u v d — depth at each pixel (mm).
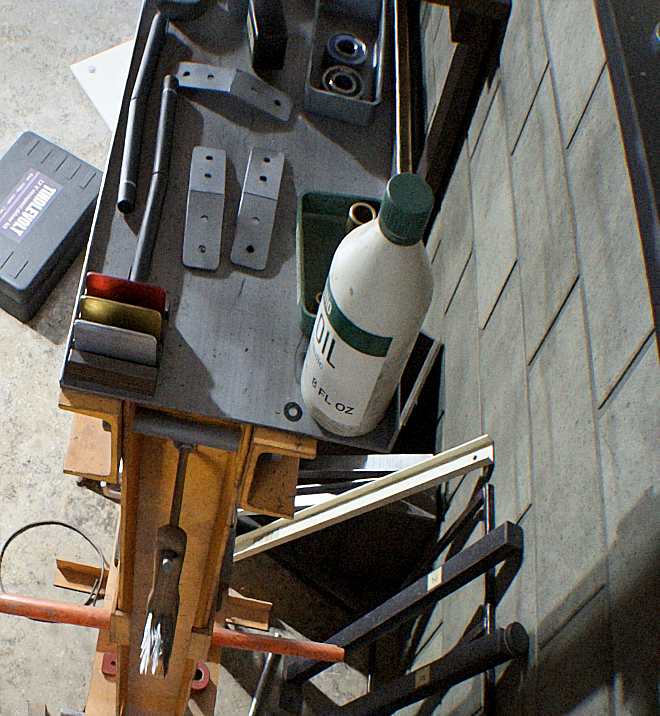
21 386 2166
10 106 2560
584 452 1074
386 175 624
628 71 537
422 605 1448
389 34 688
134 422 604
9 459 2086
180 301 579
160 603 697
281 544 1948
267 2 658
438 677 1301
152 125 645
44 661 1891
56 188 2270
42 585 1960
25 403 2147
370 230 443
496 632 1197
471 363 1620
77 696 1860
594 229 1106
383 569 1881
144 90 644
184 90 660
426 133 2232
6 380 2174
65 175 2287
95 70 2599
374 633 1572
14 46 2670
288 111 647
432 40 2252
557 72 1286
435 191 1985
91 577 1962
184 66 666
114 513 2027
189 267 589
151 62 656
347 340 471
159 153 617
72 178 2284
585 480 1061
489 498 1401
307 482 2008
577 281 1161
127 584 822
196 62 672
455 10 1658
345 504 1686
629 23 559
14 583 1963
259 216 598
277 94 651
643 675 846
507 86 1547
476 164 1720
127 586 827
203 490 710
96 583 1935
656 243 480
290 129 643
